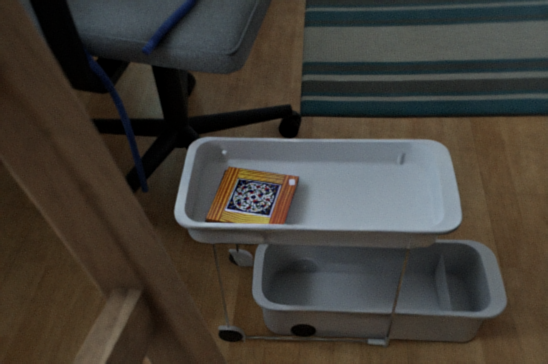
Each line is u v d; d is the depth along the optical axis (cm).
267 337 101.4
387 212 84.1
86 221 25.1
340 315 96.5
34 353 102.3
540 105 142.0
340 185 87.8
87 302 108.7
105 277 28.4
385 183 87.9
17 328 105.6
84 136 23.5
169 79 112.6
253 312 106.5
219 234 79.2
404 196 86.1
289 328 100.8
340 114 142.7
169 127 121.8
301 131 139.7
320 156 90.2
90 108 146.0
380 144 87.9
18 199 126.1
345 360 99.9
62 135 22.1
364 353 100.7
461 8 170.8
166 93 114.9
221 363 38.4
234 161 91.6
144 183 101.4
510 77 149.4
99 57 86.0
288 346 101.8
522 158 131.6
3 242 118.5
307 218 83.6
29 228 120.8
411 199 85.7
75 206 24.4
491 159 131.7
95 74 89.0
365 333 100.8
